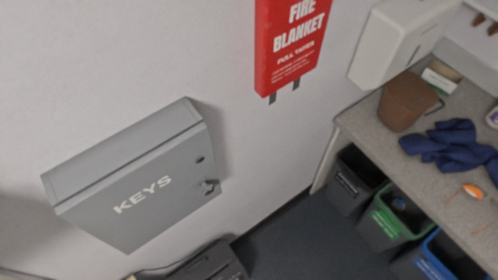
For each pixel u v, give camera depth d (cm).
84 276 97.8
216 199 118.8
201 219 124.7
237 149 98.7
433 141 114.8
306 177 180.0
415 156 119.7
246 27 61.6
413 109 109.1
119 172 56.3
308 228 196.0
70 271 89.8
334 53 91.8
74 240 79.3
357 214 199.9
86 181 55.4
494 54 126.8
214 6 53.2
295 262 185.9
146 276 134.6
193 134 60.3
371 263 184.7
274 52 65.9
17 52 39.5
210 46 59.4
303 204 204.1
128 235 74.2
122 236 72.7
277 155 124.6
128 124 61.1
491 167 111.2
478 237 103.8
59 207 53.1
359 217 198.9
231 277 139.4
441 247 187.9
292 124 111.1
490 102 132.1
